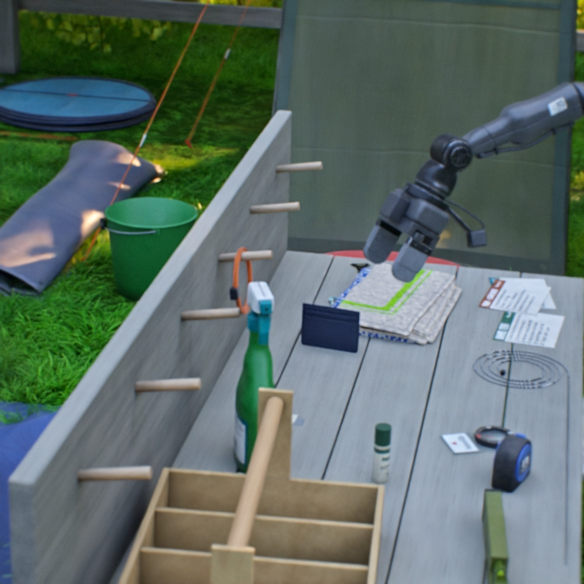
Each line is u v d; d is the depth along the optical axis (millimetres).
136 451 2010
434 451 2299
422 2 4942
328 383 2507
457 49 4967
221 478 2056
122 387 1909
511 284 2936
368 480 2210
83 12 7455
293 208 2615
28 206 5196
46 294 4799
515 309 2820
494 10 4905
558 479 2231
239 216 2548
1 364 4394
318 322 2620
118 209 4963
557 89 2281
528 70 4932
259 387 2166
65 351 4501
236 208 2516
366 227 5194
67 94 6914
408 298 2771
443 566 2003
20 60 7750
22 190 5753
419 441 2330
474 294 2889
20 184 5893
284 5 4978
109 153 5827
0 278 4868
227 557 1643
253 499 1758
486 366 2589
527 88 4950
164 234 4777
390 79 5035
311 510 2058
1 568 3360
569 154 4965
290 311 2783
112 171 5694
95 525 1846
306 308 2623
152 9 7390
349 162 5135
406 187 2243
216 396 2449
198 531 1975
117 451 1915
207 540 1978
